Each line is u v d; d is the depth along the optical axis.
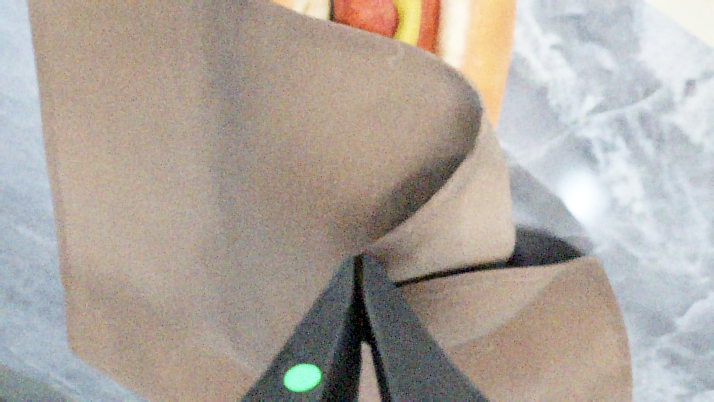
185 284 0.199
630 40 0.140
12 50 0.164
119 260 0.201
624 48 0.141
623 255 0.173
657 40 0.139
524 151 0.159
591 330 0.186
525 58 0.145
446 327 0.119
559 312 0.183
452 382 0.072
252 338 0.161
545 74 0.147
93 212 0.191
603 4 0.136
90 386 0.245
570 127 0.154
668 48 0.139
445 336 0.119
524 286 0.132
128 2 0.150
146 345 0.218
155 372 0.220
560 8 0.138
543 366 0.188
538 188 0.165
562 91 0.149
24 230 0.202
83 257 0.203
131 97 0.166
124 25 0.154
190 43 0.150
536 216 0.170
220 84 0.141
